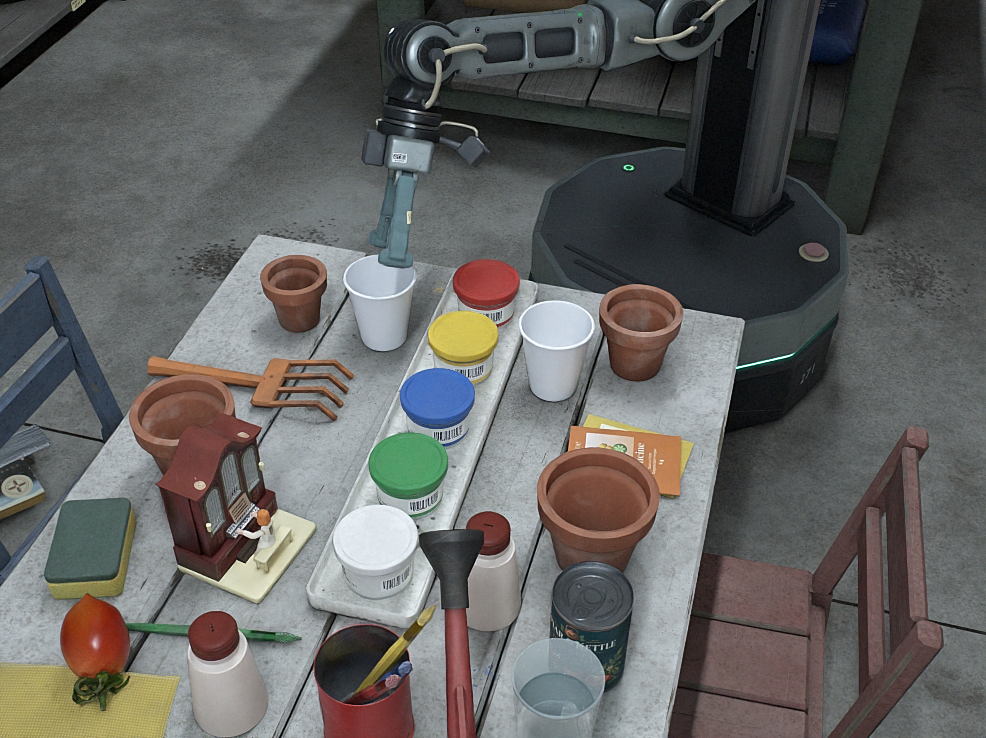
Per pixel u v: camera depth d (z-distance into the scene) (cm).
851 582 175.4
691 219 199.1
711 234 195.9
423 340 132.7
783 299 183.2
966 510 186.1
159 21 310.4
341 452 122.7
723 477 191.0
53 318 145.5
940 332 218.4
